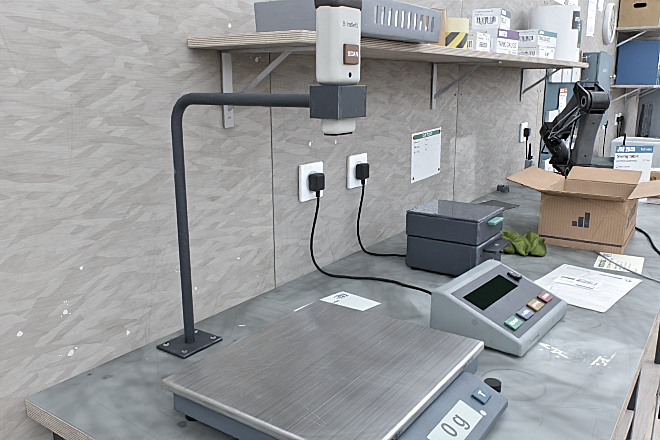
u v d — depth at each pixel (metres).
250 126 1.163
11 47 0.765
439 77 1.853
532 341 0.985
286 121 1.254
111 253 0.935
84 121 0.866
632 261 1.467
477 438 0.706
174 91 0.996
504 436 0.748
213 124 1.081
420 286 1.298
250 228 1.204
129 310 0.979
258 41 0.913
